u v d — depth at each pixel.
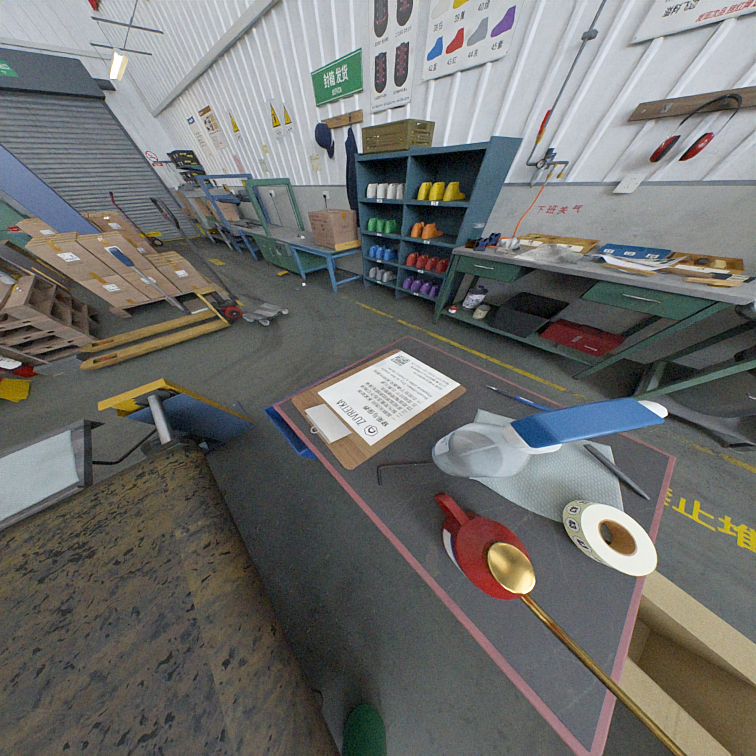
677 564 0.789
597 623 0.205
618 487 0.290
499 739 0.558
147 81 3.507
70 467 0.485
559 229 1.385
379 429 0.365
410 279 2.226
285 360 1.750
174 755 0.237
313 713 0.279
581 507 0.253
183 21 2.245
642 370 1.482
